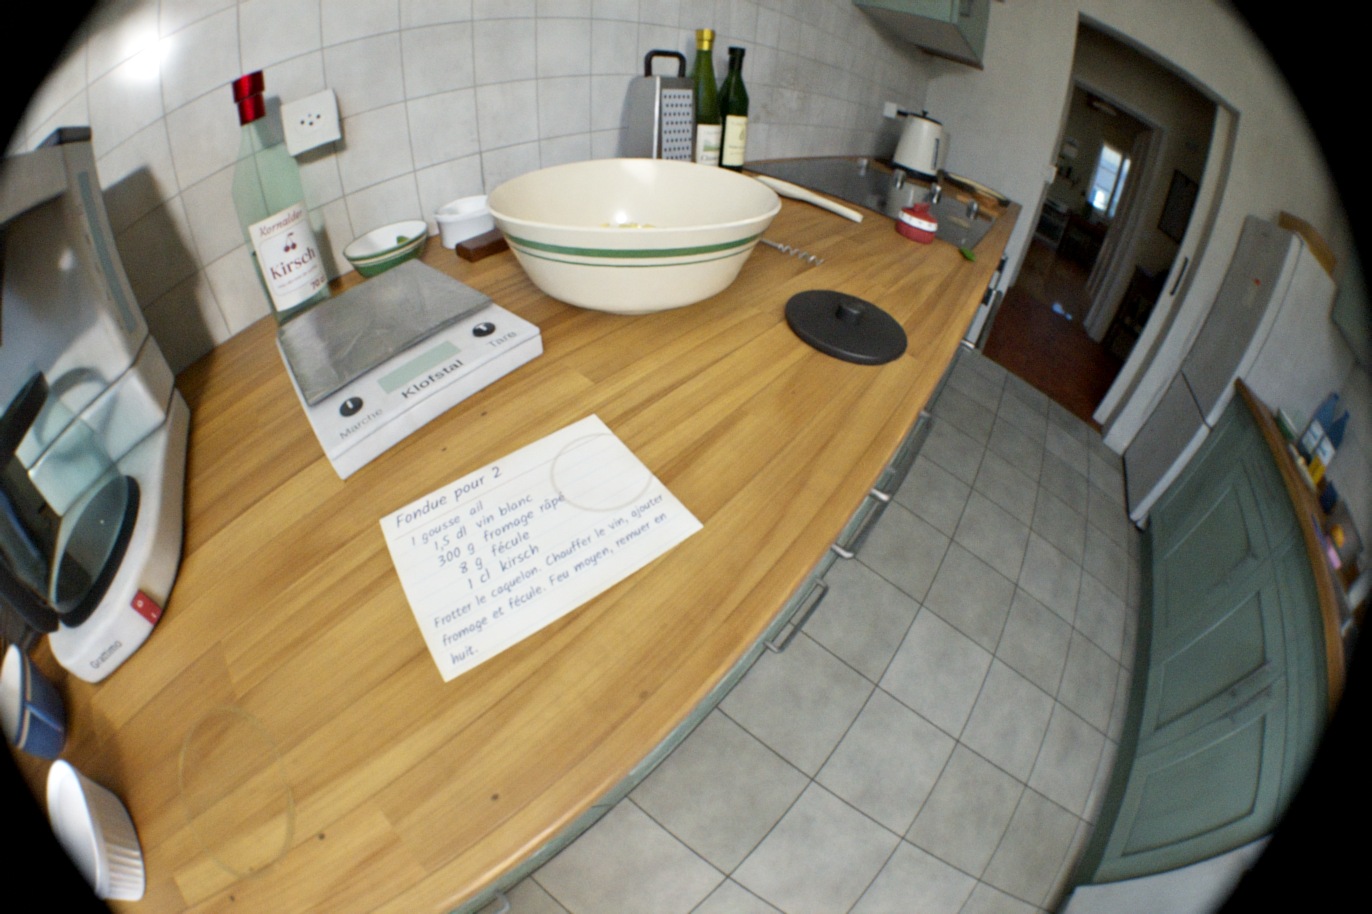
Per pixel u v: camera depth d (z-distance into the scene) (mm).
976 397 1859
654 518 237
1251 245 514
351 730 144
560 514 236
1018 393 1925
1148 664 787
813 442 283
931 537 1308
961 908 508
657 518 237
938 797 749
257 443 258
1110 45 1141
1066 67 927
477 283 423
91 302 115
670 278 306
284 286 330
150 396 193
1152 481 1192
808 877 651
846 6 802
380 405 250
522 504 239
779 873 665
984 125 1431
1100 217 4394
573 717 165
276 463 246
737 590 211
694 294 334
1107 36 1099
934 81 1462
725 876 666
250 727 128
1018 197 1520
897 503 1404
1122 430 1595
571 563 216
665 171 434
